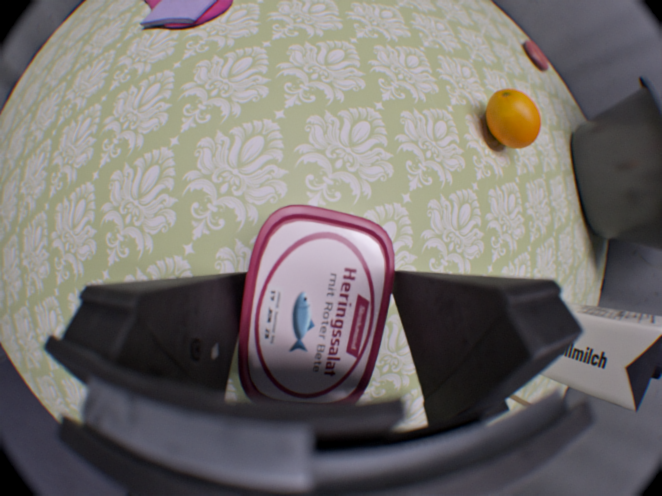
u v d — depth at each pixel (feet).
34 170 0.294
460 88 0.668
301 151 0.537
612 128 0.528
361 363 0.409
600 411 0.608
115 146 0.411
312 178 0.544
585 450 0.512
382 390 0.590
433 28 0.657
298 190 0.536
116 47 0.362
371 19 0.588
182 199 0.470
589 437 0.562
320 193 0.549
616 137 0.511
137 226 0.440
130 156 0.427
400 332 0.600
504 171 0.709
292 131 0.531
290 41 0.523
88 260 0.394
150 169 0.445
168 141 0.455
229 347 0.303
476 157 0.672
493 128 0.619
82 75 0.328
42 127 0.285
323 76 0.548
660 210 0.321
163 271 0.459
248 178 0.508
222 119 0.489
